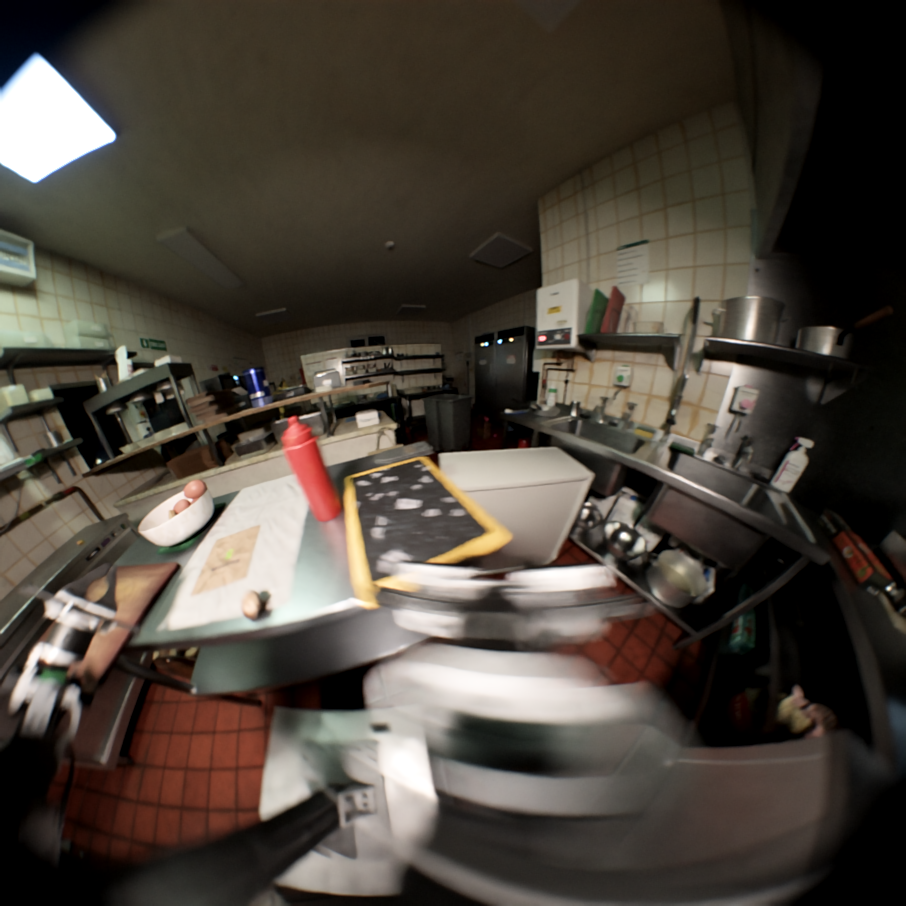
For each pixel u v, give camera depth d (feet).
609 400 3.603
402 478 1.839
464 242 5.041
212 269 2.802
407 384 11.450
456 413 7.404
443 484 1.704
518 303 10.255
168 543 0.805
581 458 3.116
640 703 0.992
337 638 1.611
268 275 4.625
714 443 1.754
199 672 0.788
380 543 1.126
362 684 1.851
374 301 10.332
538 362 5.300
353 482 1.815
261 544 1.098
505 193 2.630
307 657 1.357
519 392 9.903
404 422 11.725
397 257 5.825
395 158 1.651
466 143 1.357
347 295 8.654
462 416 7.757
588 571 0.272
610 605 0.221
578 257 2.803
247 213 1.813
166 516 1.007
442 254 5.862
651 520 2.042
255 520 1.333
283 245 3.455
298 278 5.616
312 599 0.794
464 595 0.242
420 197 2.870
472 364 17.136
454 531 1.195
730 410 1.409
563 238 2.818
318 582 0.892
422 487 1.680
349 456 4.315
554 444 3.637
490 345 10.765
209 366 5.628
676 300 1.628
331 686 1.752
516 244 4.758
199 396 2.164
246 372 2.785
